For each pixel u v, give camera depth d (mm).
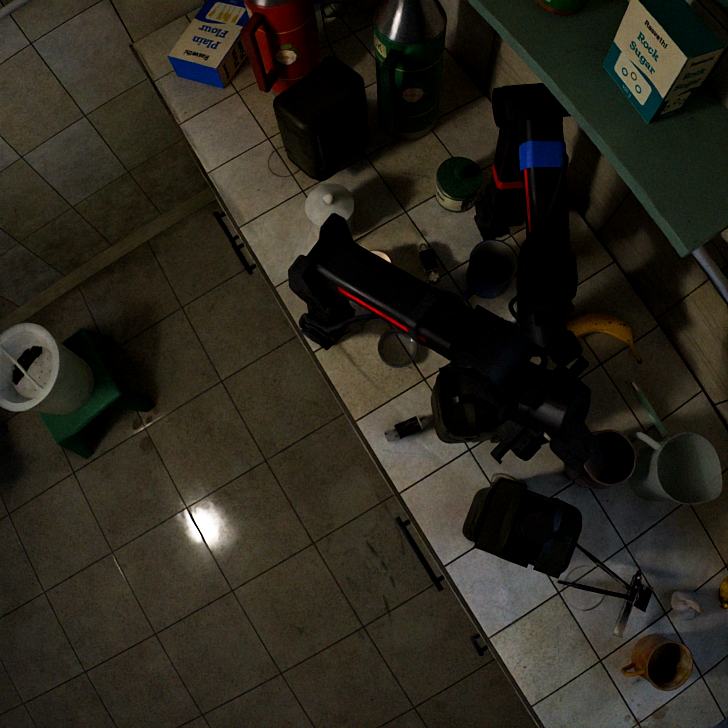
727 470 1059
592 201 1120
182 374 2015
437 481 1083
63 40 1200
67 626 1853
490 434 971
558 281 827
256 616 1842
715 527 1038
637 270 1107
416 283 666
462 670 1781
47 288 2011
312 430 1957
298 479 1927
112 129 1547
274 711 1777
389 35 942
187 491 1933
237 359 2017
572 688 994
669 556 1033
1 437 1998
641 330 1122
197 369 2016
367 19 1300
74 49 1242
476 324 642
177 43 1223
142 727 1776
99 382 1793
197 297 2069
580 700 988
